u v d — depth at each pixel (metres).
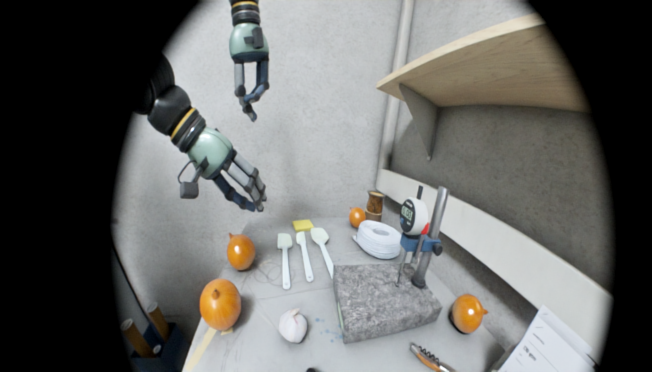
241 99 0.230
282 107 0.560
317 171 0.741
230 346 0.204
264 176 0.642
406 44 0.584
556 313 0.190
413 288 0.366
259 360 0.206
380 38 0.572
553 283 0.200
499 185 0.339
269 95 0.516
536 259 0.234
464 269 0.458
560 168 0.196
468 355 0.276
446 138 0.487
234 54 0.178
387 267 0.419
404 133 0.699
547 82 0.145
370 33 0.548
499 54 0.163
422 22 0.479
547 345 0.140
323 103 0.623
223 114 0.460
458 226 0.429
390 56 0.628
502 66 0.183
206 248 0.618
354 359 0.251
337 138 0.715
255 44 0.187
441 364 0.239
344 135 0.722
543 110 0.205
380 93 0.697
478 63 0.210
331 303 0.343
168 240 0.499
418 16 0.491
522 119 0.255
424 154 0.595
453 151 0.468
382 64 0.635
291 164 0.676
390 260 0.540
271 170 0.646
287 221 0.636
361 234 0.542
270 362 0.210
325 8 0.436
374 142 0.796
